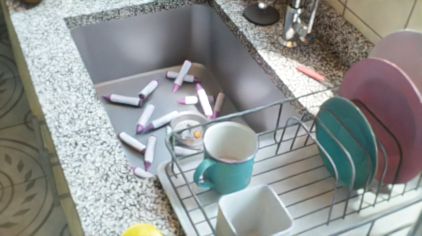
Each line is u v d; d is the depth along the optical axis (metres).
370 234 0.787
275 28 1.171
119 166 0.853
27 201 1.851
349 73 0.825
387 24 0.975
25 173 1.940
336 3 1.098
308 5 1.159
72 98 0.961
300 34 1.064
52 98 0.957
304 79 1.048
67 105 0.947
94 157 0.863
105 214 0.784
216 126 0.788
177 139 1.172
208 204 0.776
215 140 0.808
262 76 1.119
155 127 1.192
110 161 0.859
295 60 1.091
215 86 1.322
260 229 0.736
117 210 0.791
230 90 1.273
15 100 2.216
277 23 1.186
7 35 2.537
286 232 0.628
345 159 0.811
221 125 0.791
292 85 1.032
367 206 0.794
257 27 1.169
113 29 1.220
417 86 0.796
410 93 0.718
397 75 0.732
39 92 0.966
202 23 1.305
